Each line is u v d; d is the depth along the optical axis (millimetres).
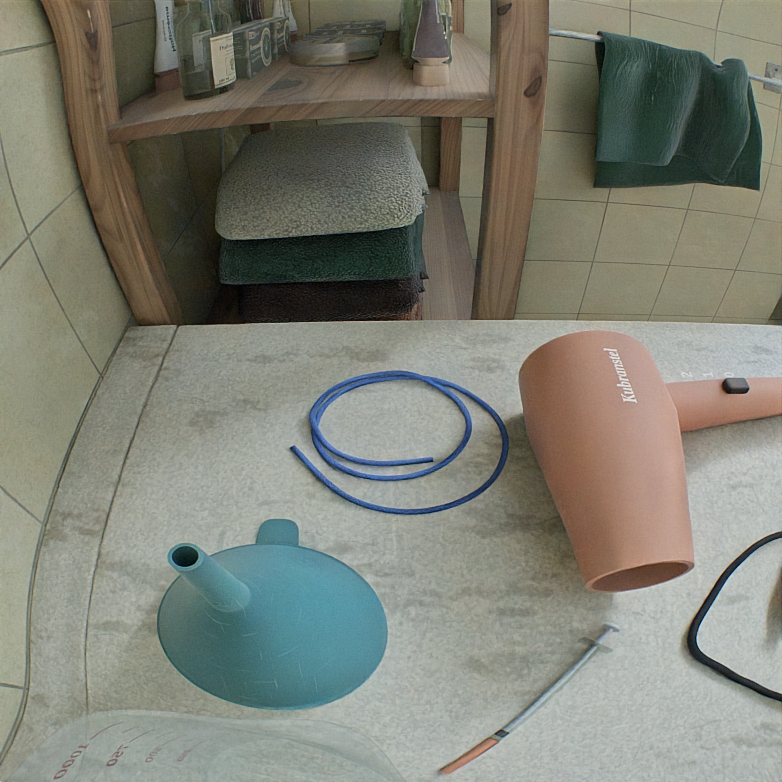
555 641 257
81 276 367
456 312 634
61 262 337
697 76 603
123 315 441
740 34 569
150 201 473
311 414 366
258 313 522
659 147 713
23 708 197
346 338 429
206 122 311
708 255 996
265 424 368
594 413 276
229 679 217
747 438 351
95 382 395
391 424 367
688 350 418
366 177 446
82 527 305
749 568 277
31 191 282
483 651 255
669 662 238
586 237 976
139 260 401
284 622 217
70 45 233
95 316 393
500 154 336
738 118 627
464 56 438
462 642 259
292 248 473
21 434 294
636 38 572
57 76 255
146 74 395
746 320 1140
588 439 271
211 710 222
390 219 441
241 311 526
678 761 179
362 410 376
